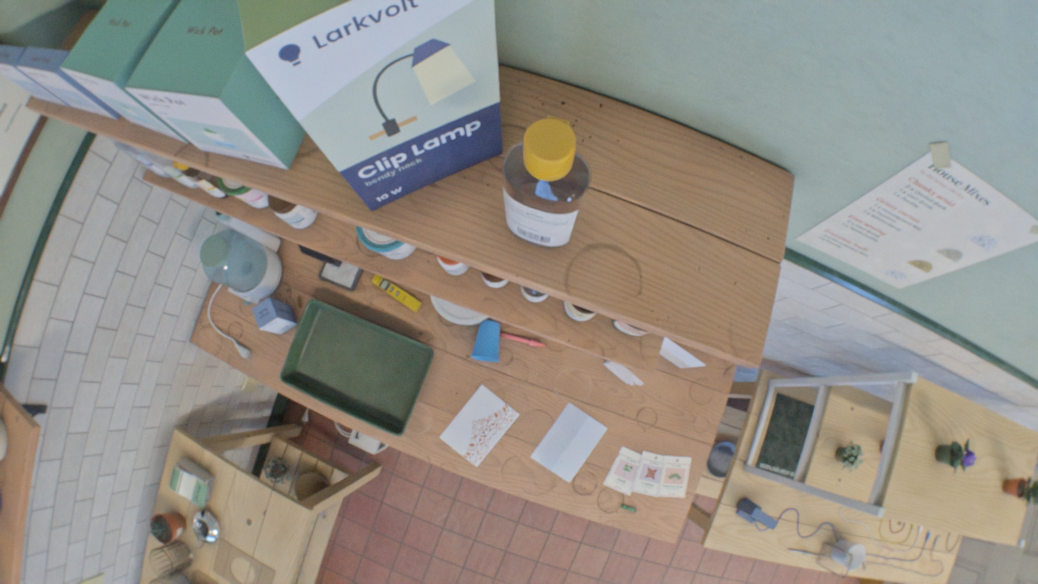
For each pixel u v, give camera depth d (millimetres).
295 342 1171
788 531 1103
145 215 916
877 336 730
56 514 755
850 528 1091
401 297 1228
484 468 1150
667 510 1115
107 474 948
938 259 424
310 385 1196
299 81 229
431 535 1936
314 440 2029
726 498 1134
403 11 217
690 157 432
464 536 1936
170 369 1168
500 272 412
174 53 314
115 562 993
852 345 838
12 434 511
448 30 246
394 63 253
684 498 1120
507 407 1181
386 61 248
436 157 385
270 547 1119
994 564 1043
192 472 1103
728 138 435
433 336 1222
